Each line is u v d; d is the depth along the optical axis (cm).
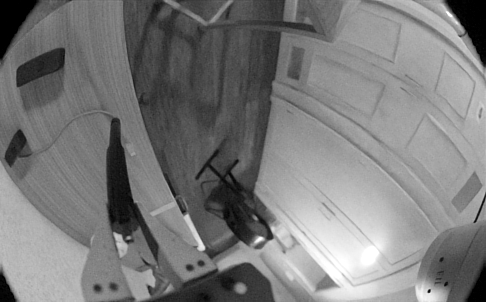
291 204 192.4
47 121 10.0
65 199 17.2
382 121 73.4
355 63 71.5
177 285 6.5
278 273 326.6
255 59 110.6
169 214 38.8
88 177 19.3
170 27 63.3
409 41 33.5
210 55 90.1
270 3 79.2
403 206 73.7
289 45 103.8
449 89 24.1
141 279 50.0
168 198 35.0
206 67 94.6
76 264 19.2
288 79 122.4
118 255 6.0
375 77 65.1
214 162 160.8
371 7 39.0
